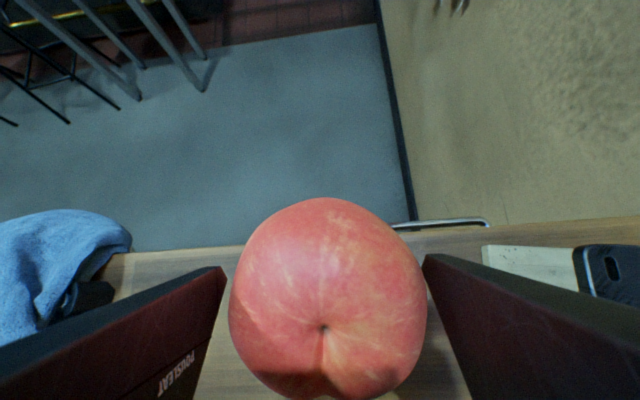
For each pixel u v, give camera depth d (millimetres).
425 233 200
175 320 70
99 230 229
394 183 1160
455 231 198
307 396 85
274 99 1370
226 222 1207
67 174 1399
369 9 1463
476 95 547
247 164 1280
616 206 291
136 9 983
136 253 226
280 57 1445
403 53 1024
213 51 1520
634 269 157
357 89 1323
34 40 1699
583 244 185
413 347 83
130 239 242
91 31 1662
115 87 1536
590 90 309
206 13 1593
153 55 1571
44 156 1455
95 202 1327
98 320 52
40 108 1564
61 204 1350
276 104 1359
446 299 82
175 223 1238
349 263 79
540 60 377
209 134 1358
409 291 83
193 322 79
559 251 174
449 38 641
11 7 1495
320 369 82
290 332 79
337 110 1303
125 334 53
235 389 186
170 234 1225
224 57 1496
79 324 50
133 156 1379
